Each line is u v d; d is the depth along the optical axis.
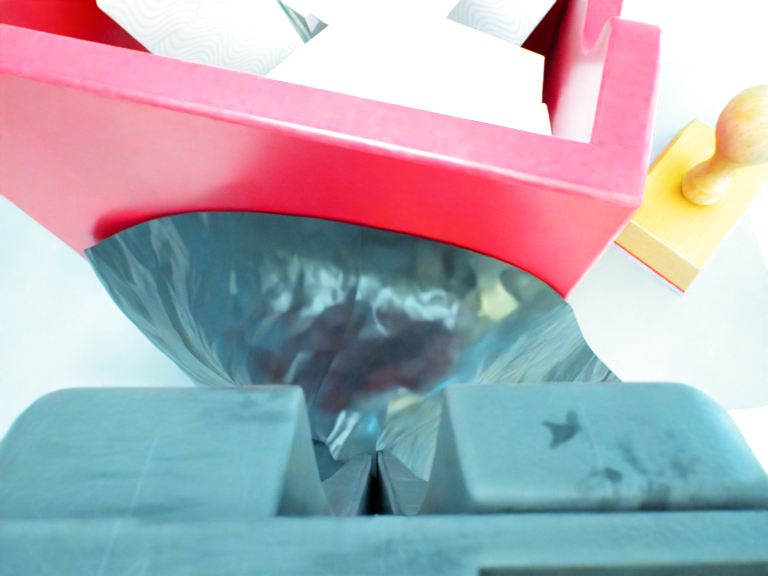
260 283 0.179
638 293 0.355
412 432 0.161
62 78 0.133
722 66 0.406
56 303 0.366
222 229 0.179
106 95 0.133
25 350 0.357
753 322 0.347
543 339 0.191
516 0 0.267
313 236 0.167
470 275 0.161
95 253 0.226
